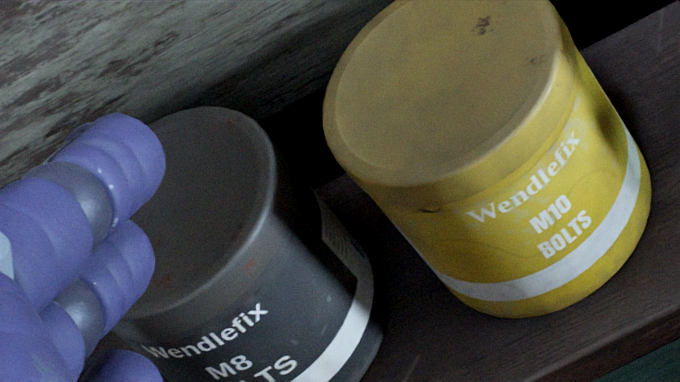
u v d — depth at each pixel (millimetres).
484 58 632
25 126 704
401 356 699
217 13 681
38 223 243
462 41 642
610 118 654
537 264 650
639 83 718
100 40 680
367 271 705
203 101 712
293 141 896
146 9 673
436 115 628
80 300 271
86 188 255
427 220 634
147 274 288
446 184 611
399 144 628
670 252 664
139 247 287
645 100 712
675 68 713
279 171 655
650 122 704
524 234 637
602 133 643
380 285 713
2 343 207
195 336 652
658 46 724
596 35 876
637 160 674
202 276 638
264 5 683
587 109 633
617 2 863
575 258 654
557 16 626
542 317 677
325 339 680
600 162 642
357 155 634
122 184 263
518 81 618
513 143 606
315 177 911
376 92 649
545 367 663
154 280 650
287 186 657
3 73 682
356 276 694
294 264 658
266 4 683
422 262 721
